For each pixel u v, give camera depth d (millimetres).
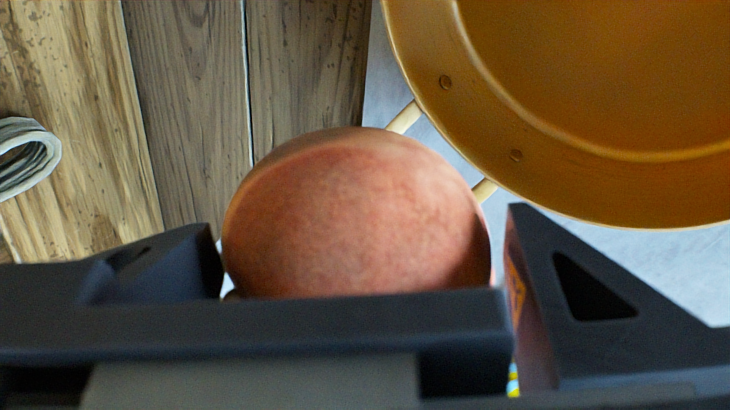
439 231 111
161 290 97
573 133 276
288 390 63
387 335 65
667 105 244
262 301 70
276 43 361
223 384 64
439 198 115
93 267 78
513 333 64
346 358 66
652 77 241
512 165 264
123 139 478
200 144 465
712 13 214
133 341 67
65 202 450
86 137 443
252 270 110
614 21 237
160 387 65
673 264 286
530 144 273
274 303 70
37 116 396
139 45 440
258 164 129
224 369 66
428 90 261
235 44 381
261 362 66
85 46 408
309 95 370
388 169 115
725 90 227
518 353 117
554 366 88
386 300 68
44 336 69
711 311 288
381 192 110
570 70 260
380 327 66
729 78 223
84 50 409
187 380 65
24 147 397
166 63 433
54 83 398
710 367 83
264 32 361
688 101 238
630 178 253
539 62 266
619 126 261
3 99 368
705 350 86
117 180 491
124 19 433
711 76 227
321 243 106
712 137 240
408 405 60
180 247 107
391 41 249
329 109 367
